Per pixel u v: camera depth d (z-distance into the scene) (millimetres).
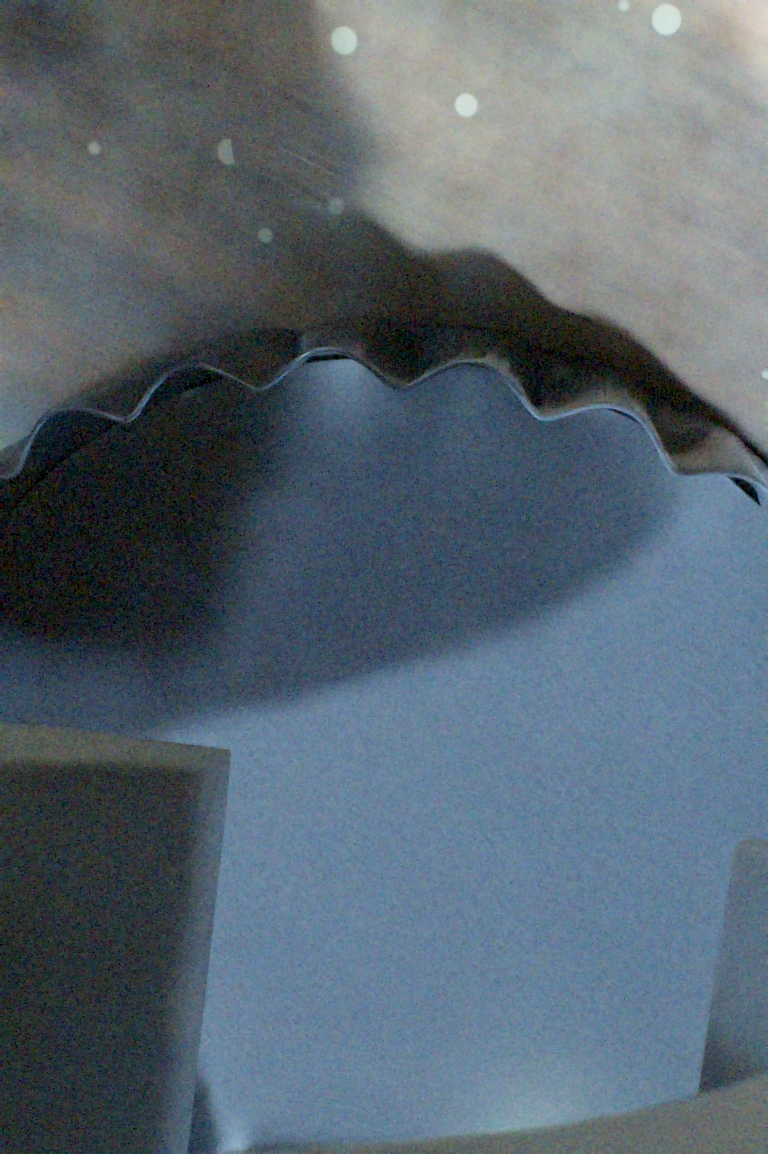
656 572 188
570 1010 212
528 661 194
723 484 183
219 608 196
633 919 206
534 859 204
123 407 172
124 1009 95
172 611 197
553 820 202
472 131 173
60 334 187
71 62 175
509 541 188
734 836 199
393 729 200
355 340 169
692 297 177
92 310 186
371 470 187
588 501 185
